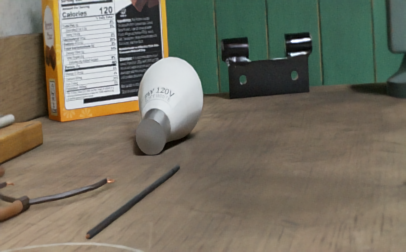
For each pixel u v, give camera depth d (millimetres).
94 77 906
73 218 406
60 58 886
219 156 556
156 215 396
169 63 635
